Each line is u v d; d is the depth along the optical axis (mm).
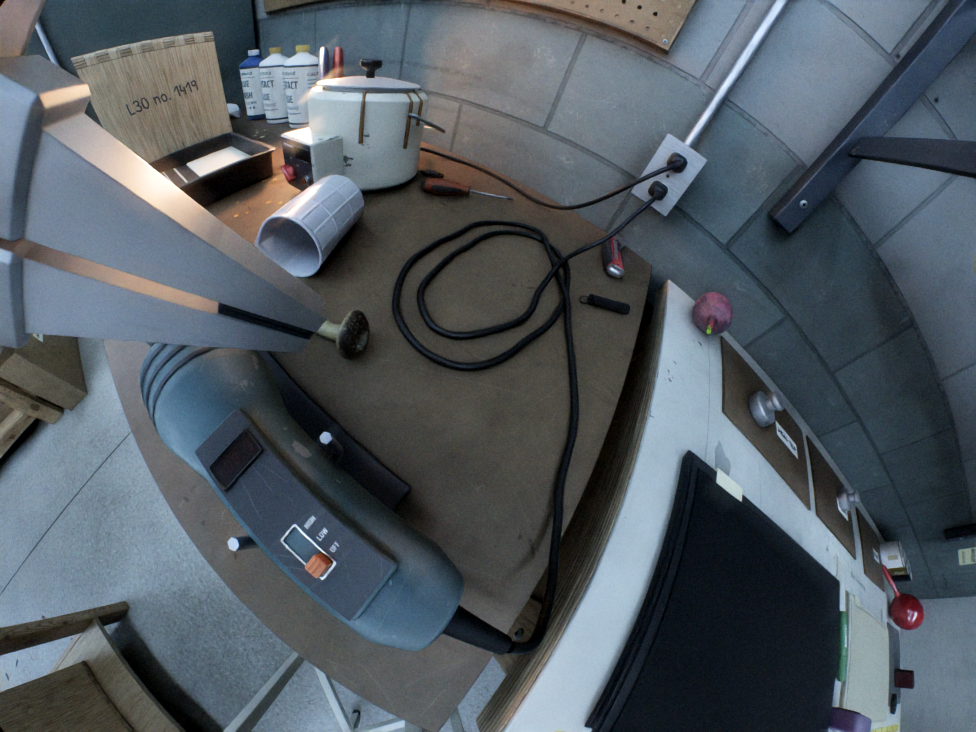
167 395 67
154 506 525
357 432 177
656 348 341
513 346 254
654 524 198
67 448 388
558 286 322
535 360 253
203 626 406
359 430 178
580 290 332
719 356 376
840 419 355
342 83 196
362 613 62
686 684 106
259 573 107
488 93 383
